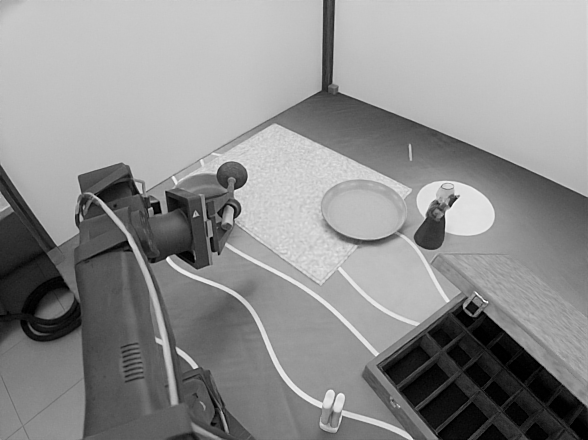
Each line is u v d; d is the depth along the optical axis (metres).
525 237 0.827
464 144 1.096
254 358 0.652
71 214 0.848
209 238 0.490
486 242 0.821
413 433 0.533
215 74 0.975
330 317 0.706
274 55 1.102
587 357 0.392
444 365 0.604
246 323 0.703
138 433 0.202
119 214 0.348
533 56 0.830
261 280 0.773
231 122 1.108
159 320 0.253
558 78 0.816
